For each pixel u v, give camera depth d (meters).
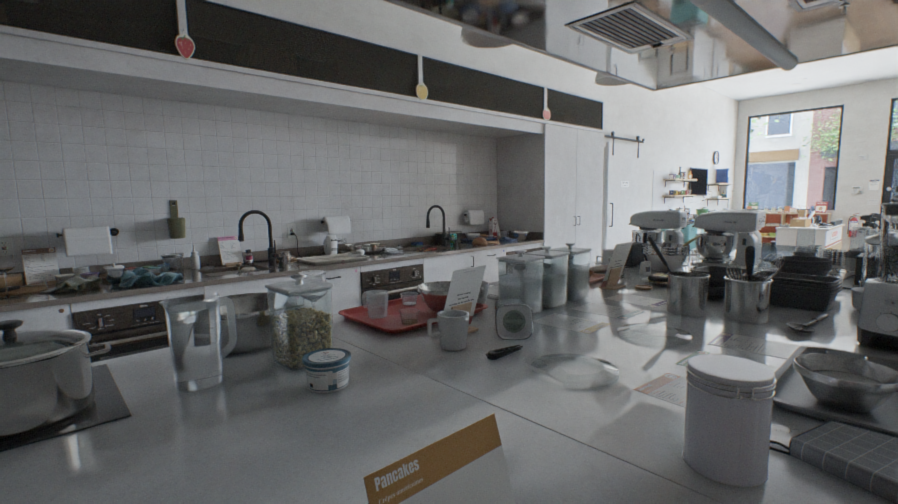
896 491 0.594
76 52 2.207
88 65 2.241
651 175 8.042
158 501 0.632
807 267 1.781
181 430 0.828
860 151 9.414
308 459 0.728
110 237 2.789
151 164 2.997
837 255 2.296
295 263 3.342
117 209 2.893
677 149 8.713
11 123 2.537
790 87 9.570
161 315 2.530
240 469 0.704
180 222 3.056
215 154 3.253
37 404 0.816
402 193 4.397
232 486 0.662
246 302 1.415
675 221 2.678
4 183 2.537
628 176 7.338
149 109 2.966
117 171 2.878
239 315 1.162
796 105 10.114
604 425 0.820
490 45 3.097
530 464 0.704
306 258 3.502
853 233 9.506
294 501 0.627
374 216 4.202
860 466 0.634
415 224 4.535
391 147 4.268
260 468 0.706
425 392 0.973
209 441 0.788
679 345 1.249
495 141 5.231
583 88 6.369
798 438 0.709
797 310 1.599
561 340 1.310
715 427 0.648
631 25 1.937
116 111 2.850
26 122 2.578
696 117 9.225
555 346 1.259
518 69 5.403
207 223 3.253
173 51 2.464
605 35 2.051
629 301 1.776
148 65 2.406
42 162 2.637
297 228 3.710
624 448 0.744
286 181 3.617
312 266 3.173
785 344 1.239
